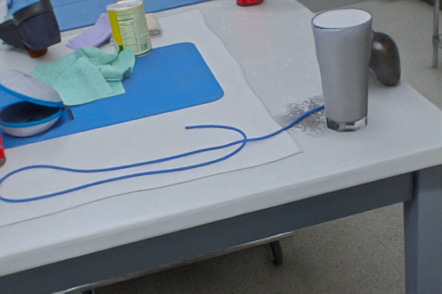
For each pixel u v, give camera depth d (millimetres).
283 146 950
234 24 1455
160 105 1131
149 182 917
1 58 1481
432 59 3353
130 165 960
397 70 1041
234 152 949
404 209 1017
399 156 887
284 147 947
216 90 1151
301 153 929
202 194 874
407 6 4096
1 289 885
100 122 1106
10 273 832
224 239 931
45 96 1068
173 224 852
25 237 846
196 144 995
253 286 2063
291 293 2011
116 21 1317
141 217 847
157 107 1125
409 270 1058
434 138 912
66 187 940
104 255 898
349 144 931
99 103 1176
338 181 880
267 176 889
